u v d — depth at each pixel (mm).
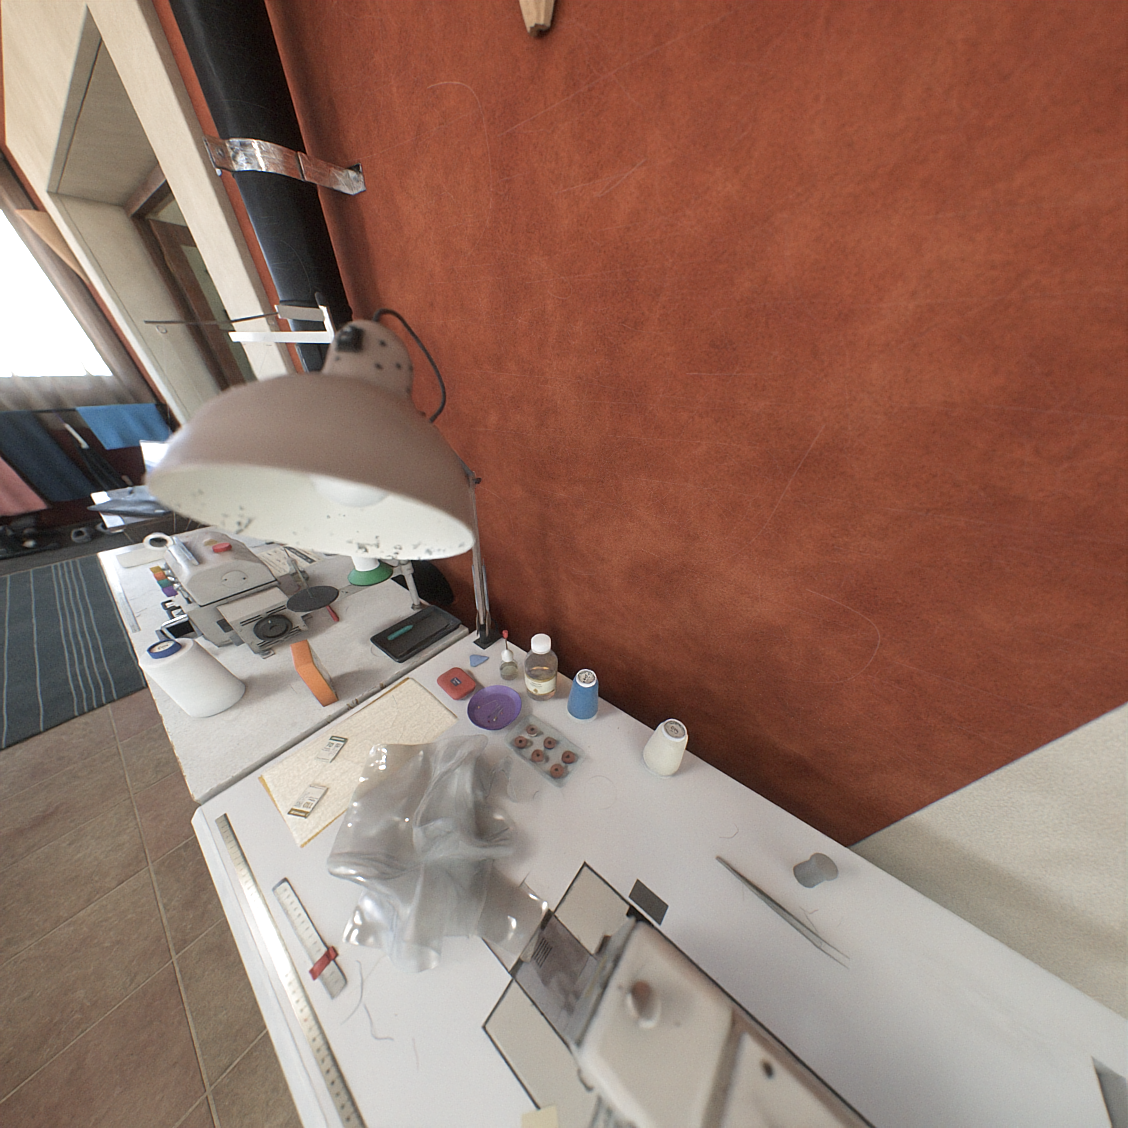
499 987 373
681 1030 222
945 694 442
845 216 308
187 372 2439
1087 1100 324
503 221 491
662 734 522
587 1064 213
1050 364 282
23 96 1332
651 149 363
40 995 805
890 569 413
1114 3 210
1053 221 253
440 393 747
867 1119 313
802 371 376
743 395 418
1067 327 270
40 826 1084
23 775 1209
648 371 471
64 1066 727
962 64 246
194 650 587
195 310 2299
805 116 296
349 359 257
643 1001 216
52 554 2449
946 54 247
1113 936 459
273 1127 676
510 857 470
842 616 471
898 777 535
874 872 465
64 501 2793
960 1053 345
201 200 906
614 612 748
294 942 398
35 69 1143
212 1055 742
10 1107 687
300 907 422
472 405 706
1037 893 492
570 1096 320
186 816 1116
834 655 504
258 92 512
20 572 2243
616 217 410
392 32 460
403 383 281
